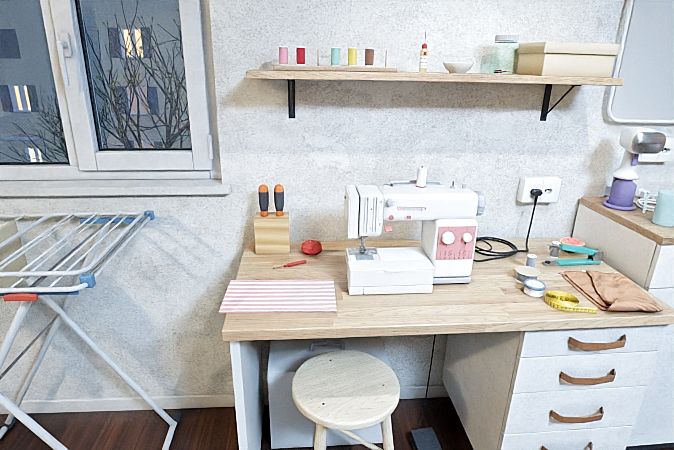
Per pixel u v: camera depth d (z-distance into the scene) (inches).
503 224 64.06
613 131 60.38
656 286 50.41
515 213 63.59
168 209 59.23
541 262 56.47
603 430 51.43
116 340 65.71
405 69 55.30
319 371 52.52
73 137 56.57
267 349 68.40
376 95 56.15
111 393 69.03
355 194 46.68
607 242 57.32
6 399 45.00
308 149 57.90
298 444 63.66
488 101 57.55
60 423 66.95
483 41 54.84
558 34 55.24
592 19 54.90
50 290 37.93
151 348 66.68
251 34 52.45
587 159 61.54
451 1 52.91
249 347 51.72
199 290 63.87
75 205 58.00
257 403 60.06
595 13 54.67
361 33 53.40
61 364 66.44
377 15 52.82
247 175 58.47
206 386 69.97
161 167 58.84
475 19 53.85
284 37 52.86
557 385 48.28
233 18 51.67
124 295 63.20
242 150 57.25
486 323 43.10
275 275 51.89
